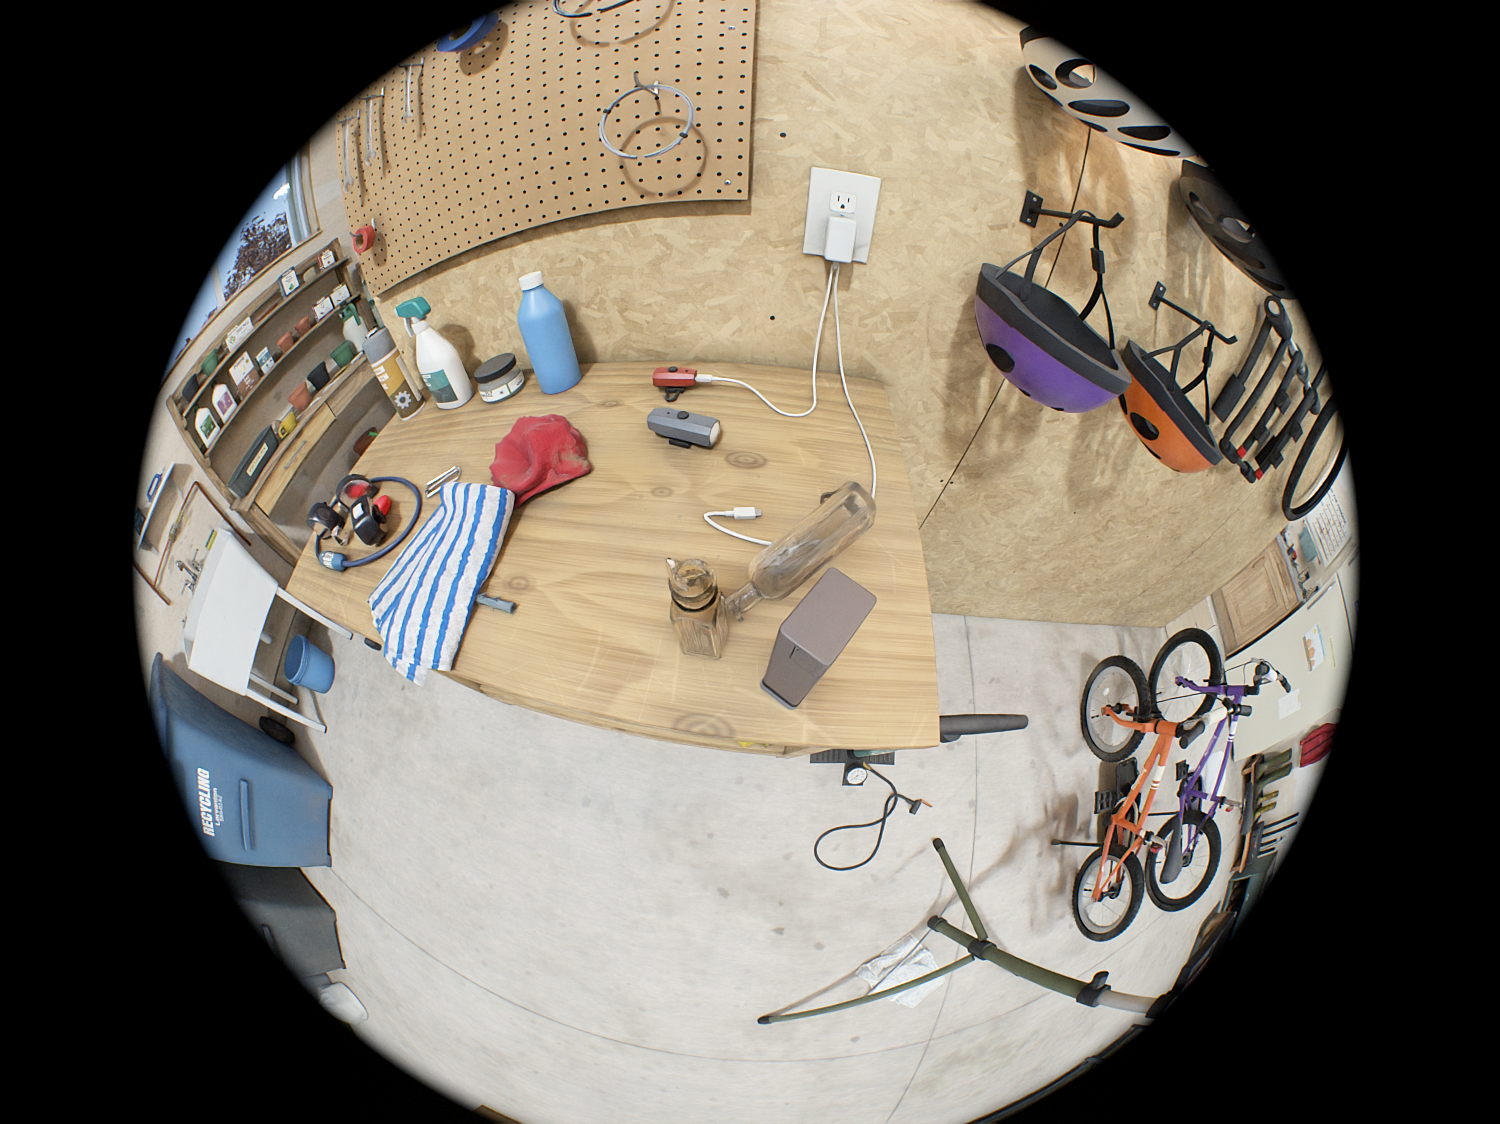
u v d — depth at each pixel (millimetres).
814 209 325
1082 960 405
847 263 391
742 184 294
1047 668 1143
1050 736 1001
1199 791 473
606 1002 525
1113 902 532
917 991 538
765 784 973
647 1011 524
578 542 363
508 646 301
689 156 259
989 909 689
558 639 308
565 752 988
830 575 209
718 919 743
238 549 415
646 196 308
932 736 271
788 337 511
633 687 290
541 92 127
